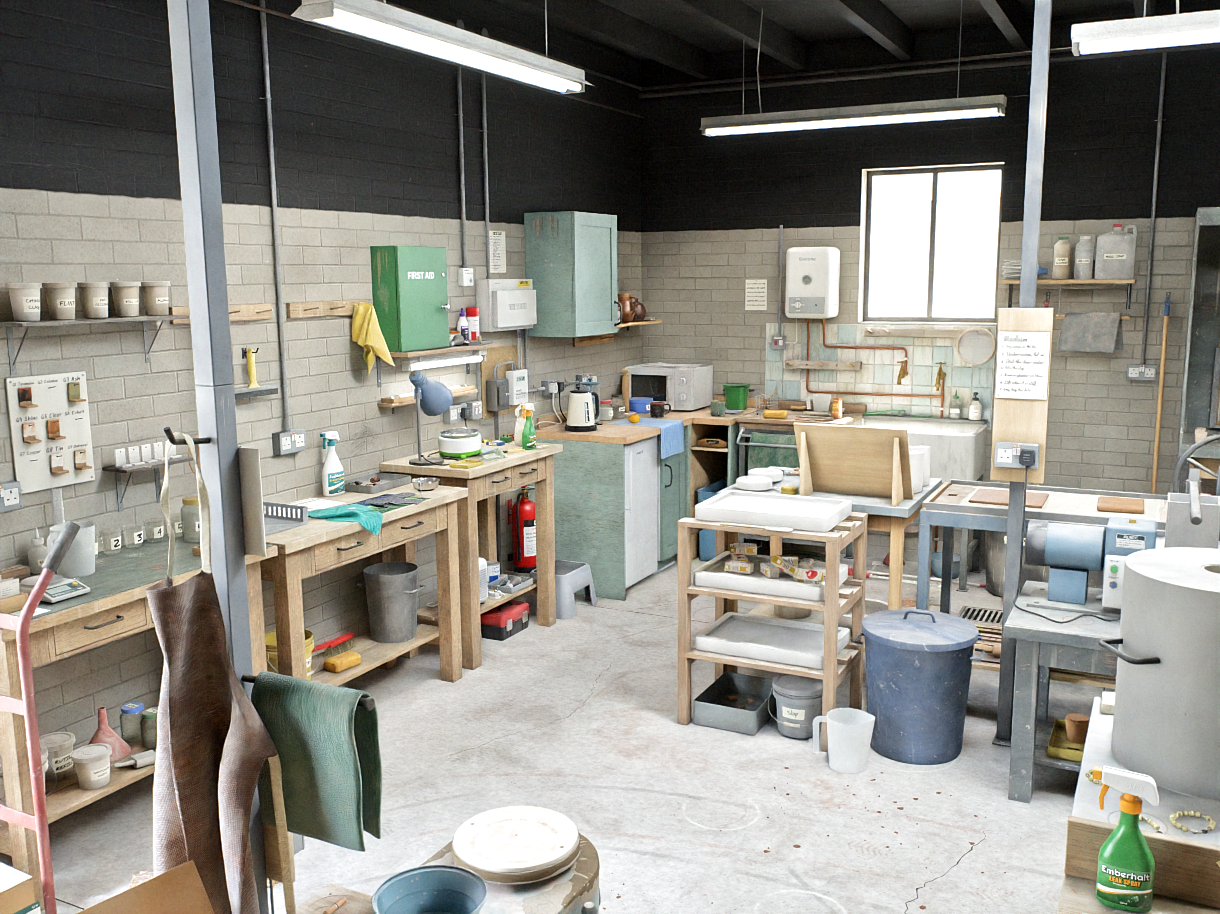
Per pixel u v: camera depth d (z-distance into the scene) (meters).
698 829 3.508
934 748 3.932
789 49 6.245
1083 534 3.688
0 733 3.002
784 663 4.126
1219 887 1.754
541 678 4.833
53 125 3.426
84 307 3.486
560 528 6.081
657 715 4.416
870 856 3.336
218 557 2.092
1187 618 1.970
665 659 5.057
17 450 3.379
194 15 1.932
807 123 5.619
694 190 6.998
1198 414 5.749
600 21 5.524
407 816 3.609
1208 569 2.108
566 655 5.122
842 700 4.554
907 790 3.759
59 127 3.444
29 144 3.359
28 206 3.370
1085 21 5.858
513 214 5.817
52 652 3.064
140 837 3.489
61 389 3.499
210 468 2.066
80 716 3.659
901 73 6.251
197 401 2.054
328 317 4.599
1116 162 5.894
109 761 3.380
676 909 3.067
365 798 2.089
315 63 4.429
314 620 4.650
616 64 6.740
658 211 7.131
